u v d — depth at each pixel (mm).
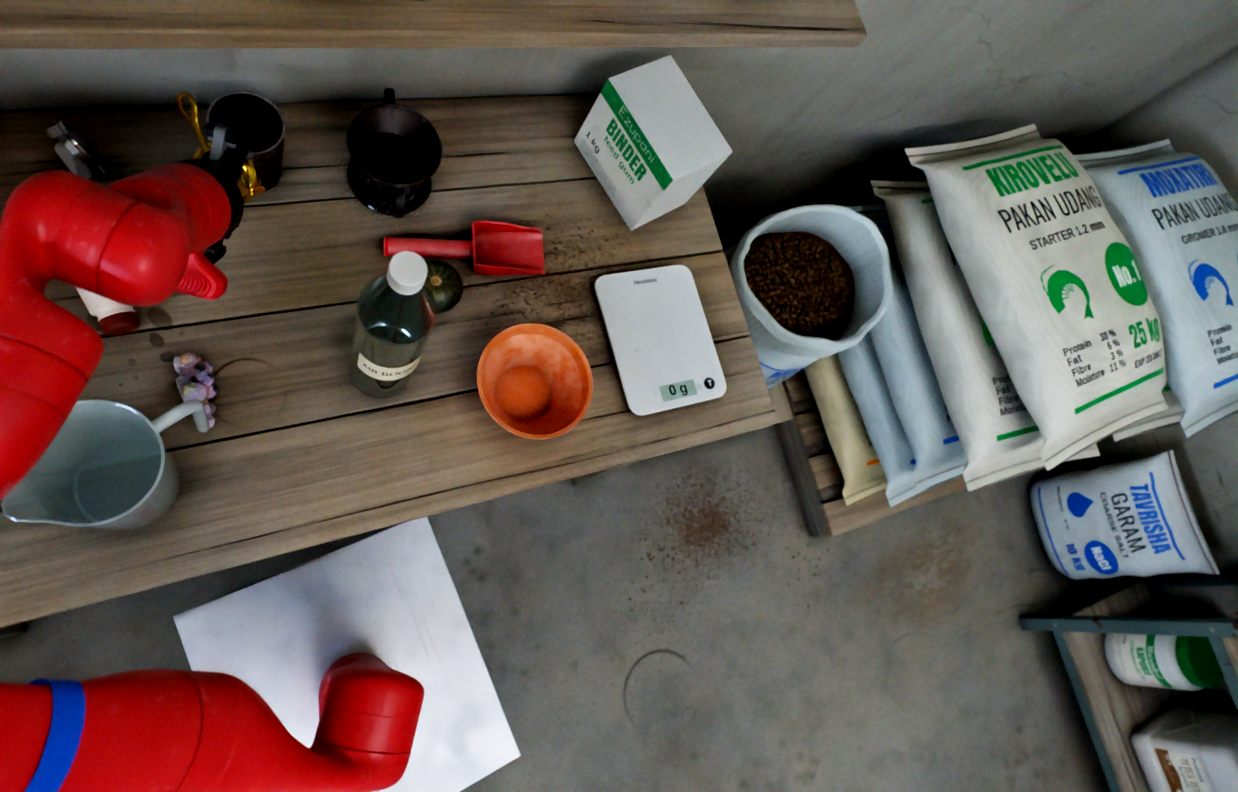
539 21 721
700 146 1075
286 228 991
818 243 1568
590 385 1014
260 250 971
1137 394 1524
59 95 909
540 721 1673
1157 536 2055
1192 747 1951
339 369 970
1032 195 1504
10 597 787
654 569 1861
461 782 1001
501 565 1729
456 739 1012
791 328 1463
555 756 1666
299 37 634
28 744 424
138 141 951
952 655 2124
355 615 1006
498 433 1024
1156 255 1629
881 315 1456
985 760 2075
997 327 1480
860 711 1972
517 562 1744
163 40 595
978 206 1462
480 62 1075
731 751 1816
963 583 2204
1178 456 2161
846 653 2001
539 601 1740
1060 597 2328
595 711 1722
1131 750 2093
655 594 1848
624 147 1093
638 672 1782
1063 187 1540
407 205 1042
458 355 1033
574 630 1752
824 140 1687
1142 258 1642
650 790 1722
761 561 1979
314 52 961
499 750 1028
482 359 968
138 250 488
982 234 1456
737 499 2000
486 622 1685
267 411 925
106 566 824
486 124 1142
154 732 491
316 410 947
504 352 1019
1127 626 1945
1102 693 2108
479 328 1054
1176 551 2032
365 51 986
